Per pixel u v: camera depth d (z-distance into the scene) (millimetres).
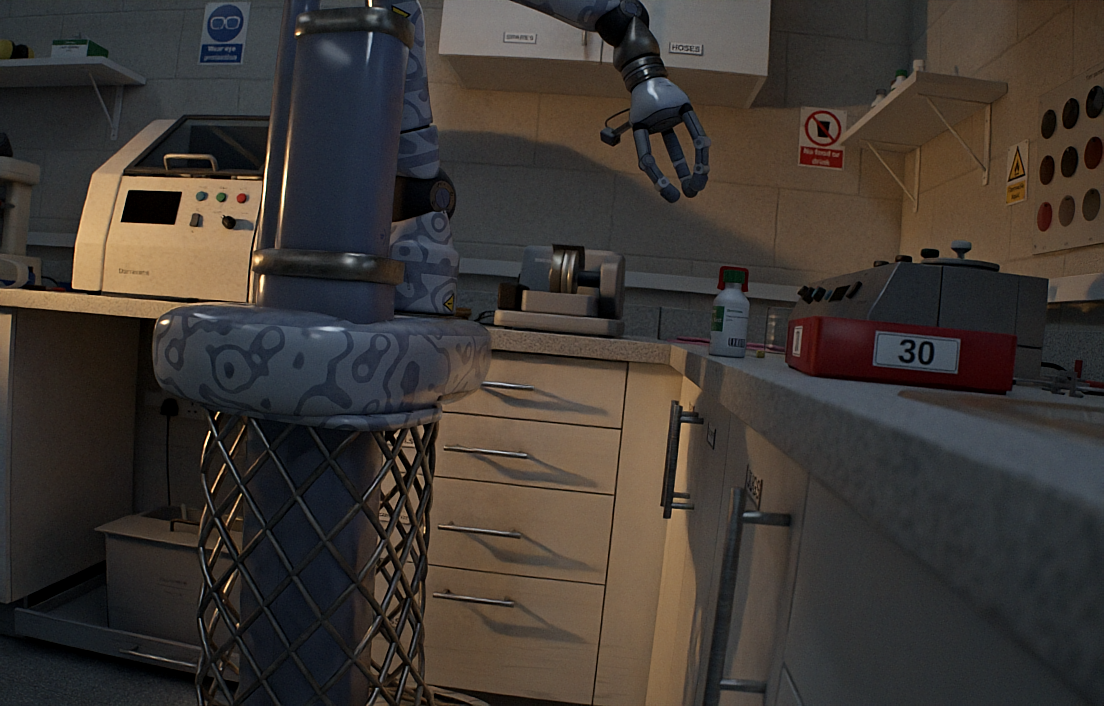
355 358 869
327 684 898
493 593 1726
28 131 2463
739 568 762
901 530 270
